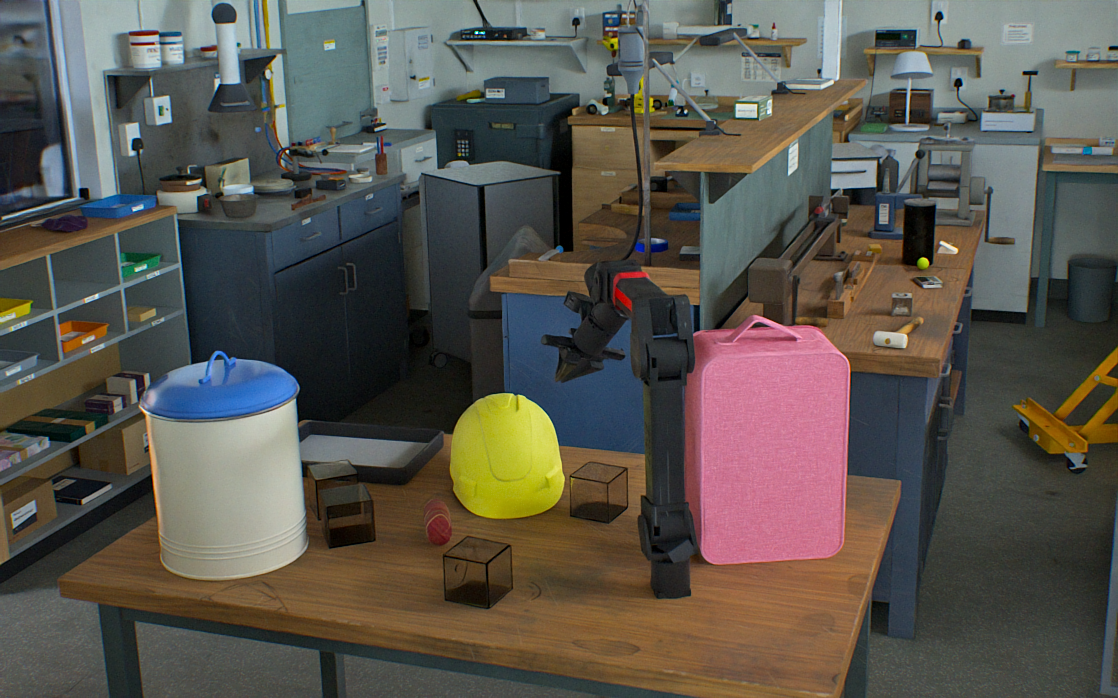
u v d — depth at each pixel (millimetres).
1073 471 4877
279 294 5005
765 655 1975
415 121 7321
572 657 1985
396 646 2080
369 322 5689
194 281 5037
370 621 2098
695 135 6958
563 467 2686
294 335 5126
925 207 4420
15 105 4669
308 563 2297
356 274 5552
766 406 2188
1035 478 4849
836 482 2238
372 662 3714
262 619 2149
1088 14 6776
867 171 6186
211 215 5023
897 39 6897
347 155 6008
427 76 7174
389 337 5873
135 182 5102
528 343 3897
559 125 7420
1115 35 6762
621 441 3884
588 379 3866
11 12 4621
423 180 6125
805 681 1904
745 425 2194
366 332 5670
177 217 5000
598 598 2154
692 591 2170
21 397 4626
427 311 6535
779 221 4632
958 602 3973
